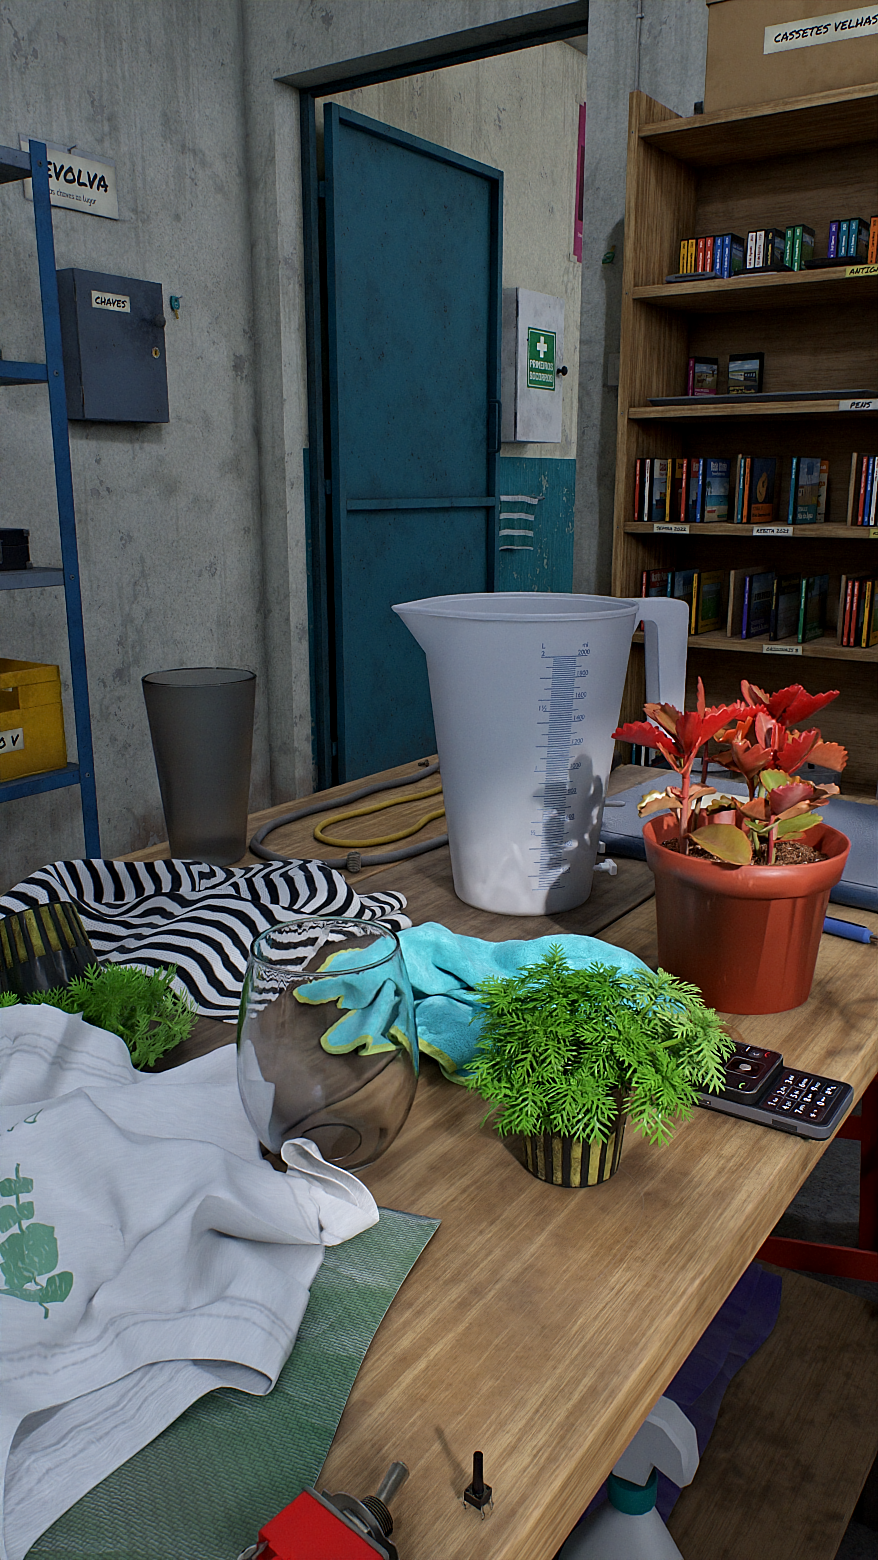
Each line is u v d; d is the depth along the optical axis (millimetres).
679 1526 939
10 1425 354
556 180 4307
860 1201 1627
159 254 2870
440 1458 366
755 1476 986
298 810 1061
